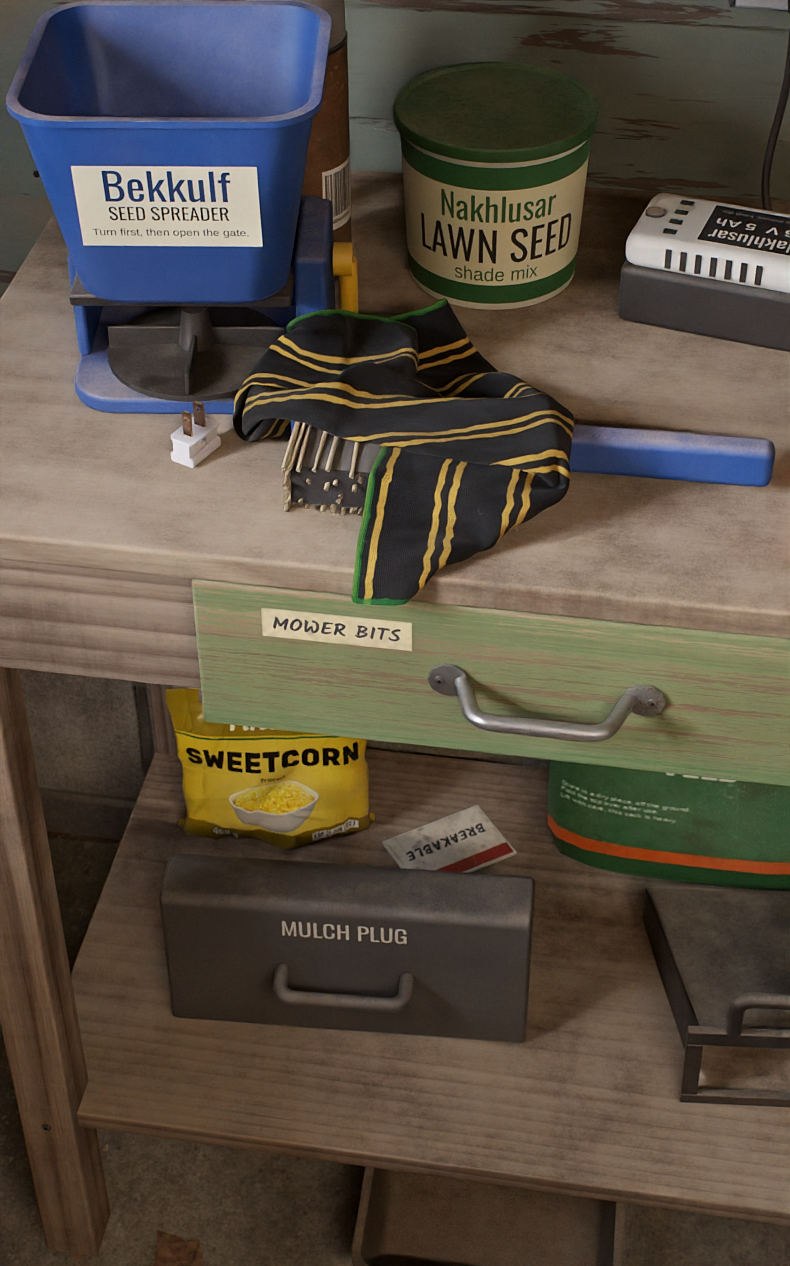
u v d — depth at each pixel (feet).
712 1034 5.088
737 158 4.934
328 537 3.863
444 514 3.805
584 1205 5.715
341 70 4.311
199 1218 5.715
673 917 5.549
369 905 5.140
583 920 5.741
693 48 4.774
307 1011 5.400
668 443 3.904
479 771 6.217
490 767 6.231
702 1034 5.090
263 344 4.260
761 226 4.348
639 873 5.832
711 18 4.693
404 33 4.873
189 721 5.733
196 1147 5.900
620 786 5.607
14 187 5.307
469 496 3.776
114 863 5.932
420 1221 5.680
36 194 5.307
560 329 4.440
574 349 4.376
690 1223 5.686
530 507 3.766
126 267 3.920
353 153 5.096
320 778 5.798
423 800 6.122
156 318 4.362
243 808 5.854
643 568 3.779
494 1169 5.097
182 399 4.136
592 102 4.389
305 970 5.292
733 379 4.277
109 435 4.138
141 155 3.716
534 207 4.339
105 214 3.822
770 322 4.315
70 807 6.805
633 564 3.788
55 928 4.872
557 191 4.345
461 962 5.208
